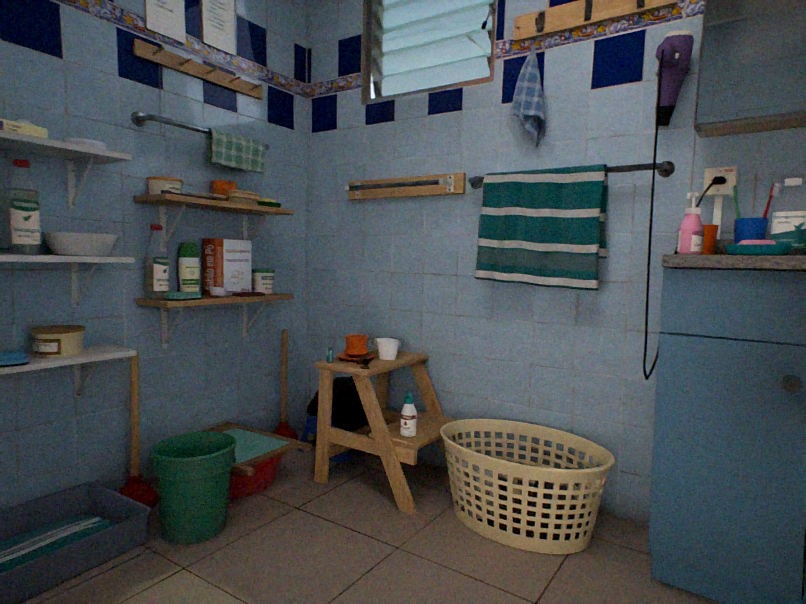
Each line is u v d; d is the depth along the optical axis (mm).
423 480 1956
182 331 1940
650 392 1653
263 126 2190
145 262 1809
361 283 2265
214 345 2058
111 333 1732
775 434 1186
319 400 1896
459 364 2021
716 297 1231
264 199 2057
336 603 1262
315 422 2194
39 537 1476
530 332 1857
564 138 1757
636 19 1623
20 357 1365
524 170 1770
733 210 1510
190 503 1486
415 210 2094
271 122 2223
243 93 2089
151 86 1793
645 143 1624
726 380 1230
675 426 1293
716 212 1522
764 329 1185
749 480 1218
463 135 1960
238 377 2165
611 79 1669
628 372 1686
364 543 1522
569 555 1492
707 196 1532
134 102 1748
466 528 1619
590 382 1752
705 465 1263
